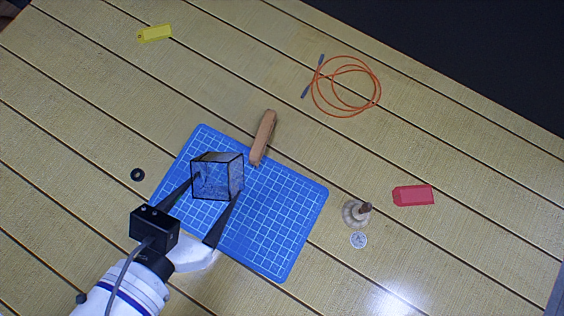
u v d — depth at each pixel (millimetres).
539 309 929
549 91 952
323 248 976
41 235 982
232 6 1210
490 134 1076
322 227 993
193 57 1151
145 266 518
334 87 1121
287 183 1027
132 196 1016
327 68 1140
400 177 1036
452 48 1020
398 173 1039
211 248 577
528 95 1006
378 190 1024
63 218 997
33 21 1192
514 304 933
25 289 940
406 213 1005
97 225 992
